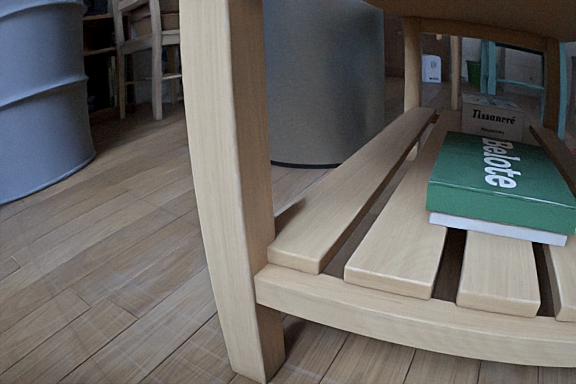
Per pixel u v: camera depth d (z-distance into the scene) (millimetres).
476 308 197
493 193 242
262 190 243
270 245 263
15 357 273
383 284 225
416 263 231
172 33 1583
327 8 703
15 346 290
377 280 226
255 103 219
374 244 258
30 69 692
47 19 688
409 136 553
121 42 1665
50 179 839
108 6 1929
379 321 212
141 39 1567
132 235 575
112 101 1854
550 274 211
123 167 948
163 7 1786
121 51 1699
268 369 296
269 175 249
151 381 292
